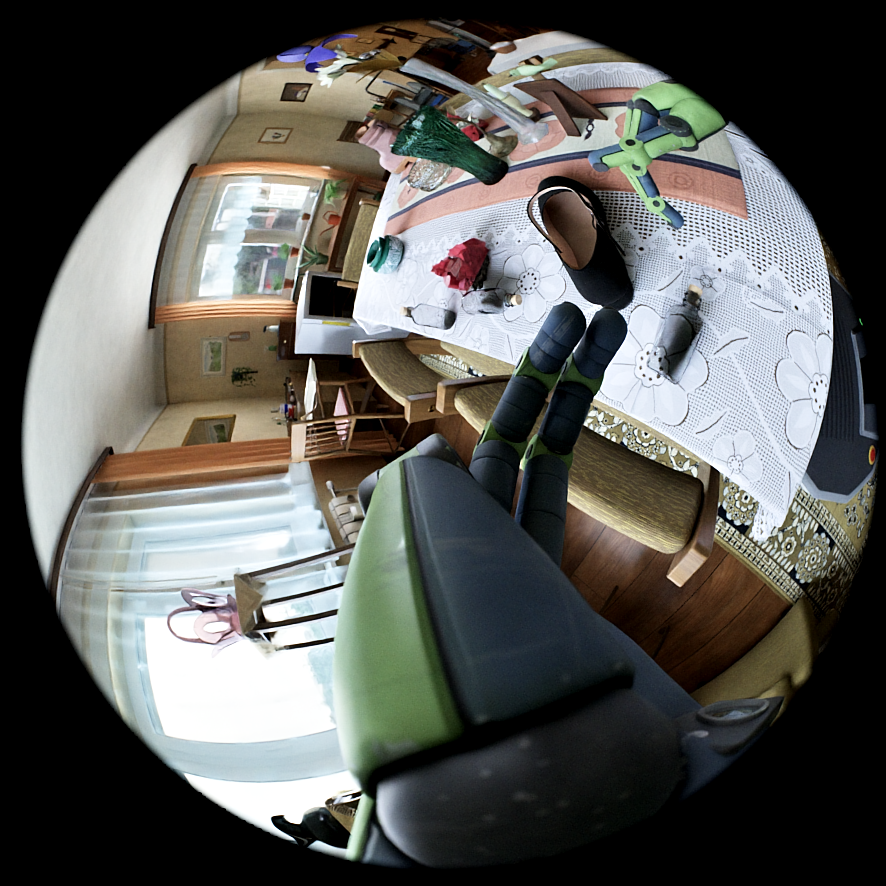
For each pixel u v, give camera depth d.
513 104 0.173
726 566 0.517
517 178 0.287
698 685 0.423
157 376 1.794
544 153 0.232
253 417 2.361
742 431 0.144
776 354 0.098
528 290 0.326
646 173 0.074
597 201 0.186
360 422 2.272
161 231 0.852
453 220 0.426
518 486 1.313
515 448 0.094
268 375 2.833
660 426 0.217
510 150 0.273
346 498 1.581
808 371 0.066
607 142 0.148
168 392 1.988
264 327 2.423
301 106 0.799
